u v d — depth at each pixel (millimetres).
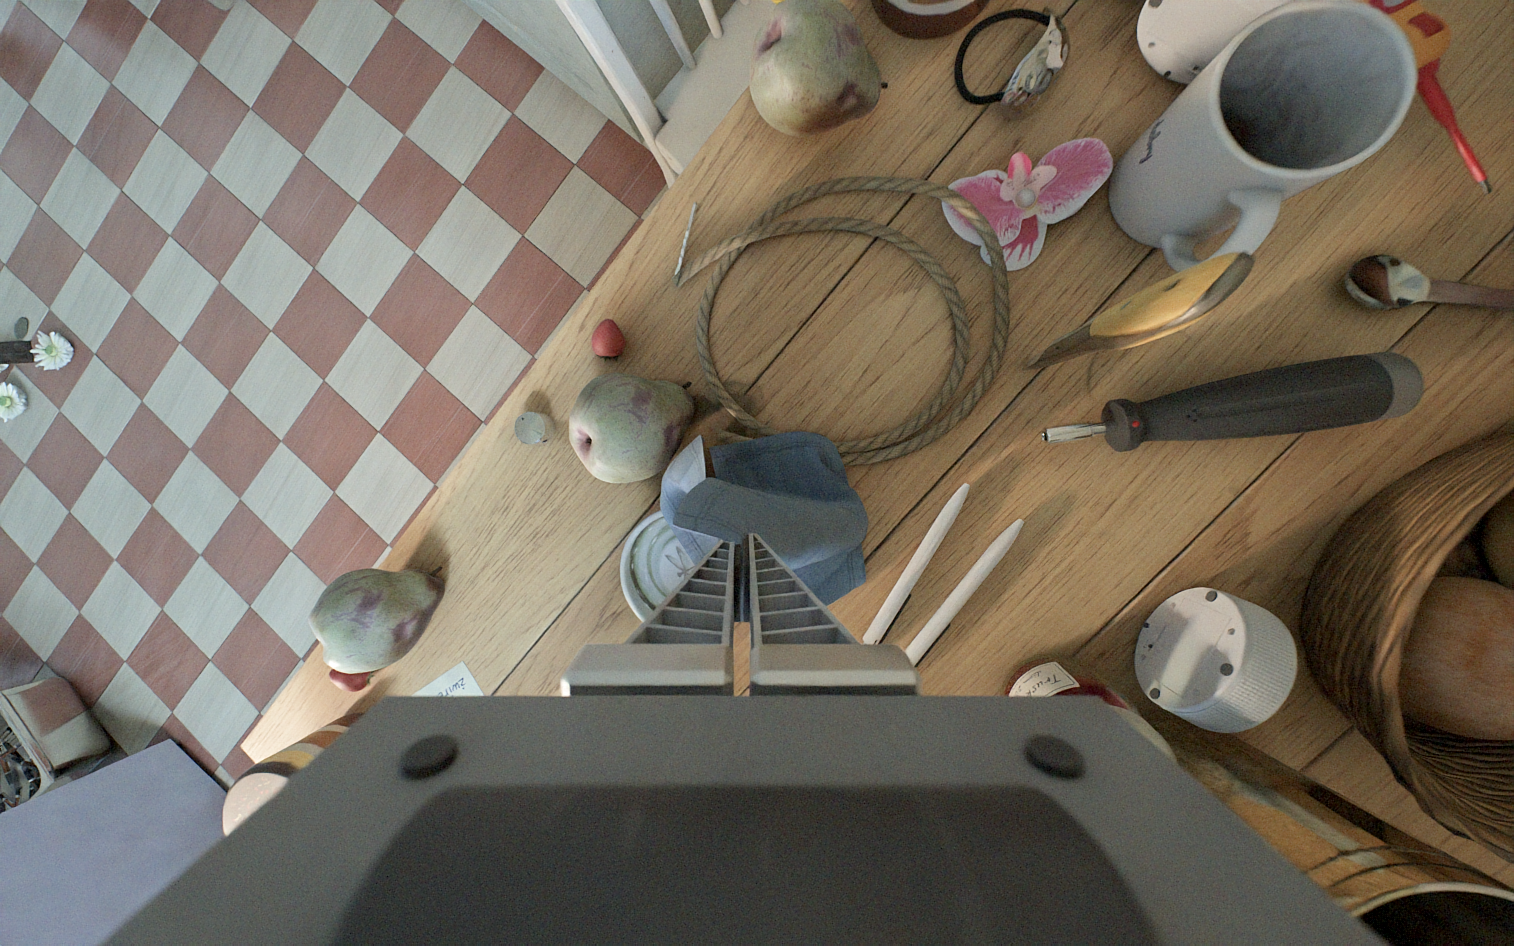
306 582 1322
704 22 963
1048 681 312
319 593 1317
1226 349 327
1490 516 297
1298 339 320
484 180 1213
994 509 351
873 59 355
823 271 364
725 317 376
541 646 406
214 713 1379
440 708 74
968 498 353
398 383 1264
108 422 1406
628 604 394
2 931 981
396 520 1276
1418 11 285
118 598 1418
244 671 1360
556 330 1196
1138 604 339
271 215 1307
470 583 414
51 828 1125
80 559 1435
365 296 1272
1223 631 280
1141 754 65
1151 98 329
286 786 59
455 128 1221
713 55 662
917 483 358
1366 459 316
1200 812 56
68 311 1417
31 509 1457
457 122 1220
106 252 1391
